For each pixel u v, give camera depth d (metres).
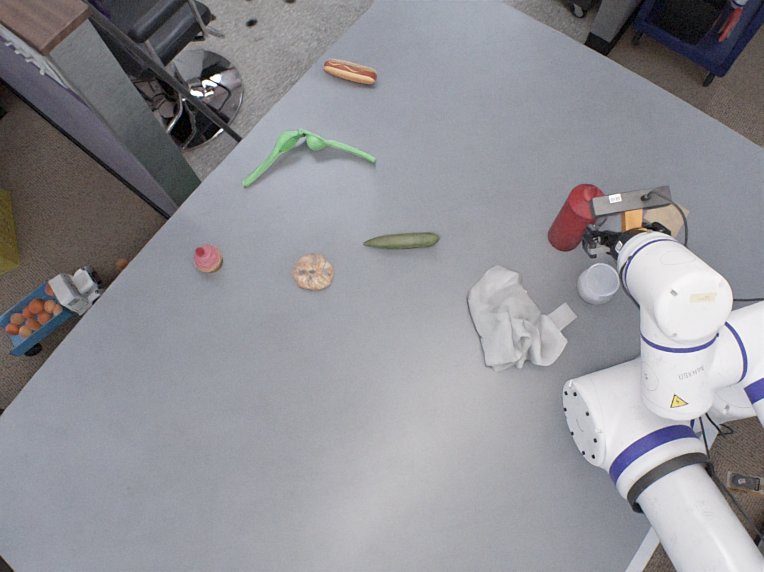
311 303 1.221
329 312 1.213
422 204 1.291
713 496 0.729
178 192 1.547
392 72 1.422
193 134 2.299
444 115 1.371
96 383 1.178
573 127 1.348
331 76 1.425
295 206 1.302
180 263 1.265
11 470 1.119
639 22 2.238
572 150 1.326
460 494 1.078
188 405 1.156
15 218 2.227
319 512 1.076
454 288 1.221
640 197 0.804
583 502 1.062
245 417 1.144
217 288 1.241
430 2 1.501
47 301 1.971
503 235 1.258
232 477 1.104
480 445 1.108
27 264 2.153
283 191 1.317
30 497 1.099
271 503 1.085
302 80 1.425
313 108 1.393
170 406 1.156
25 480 1.111
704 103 2.289
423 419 1.130
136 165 1.472
